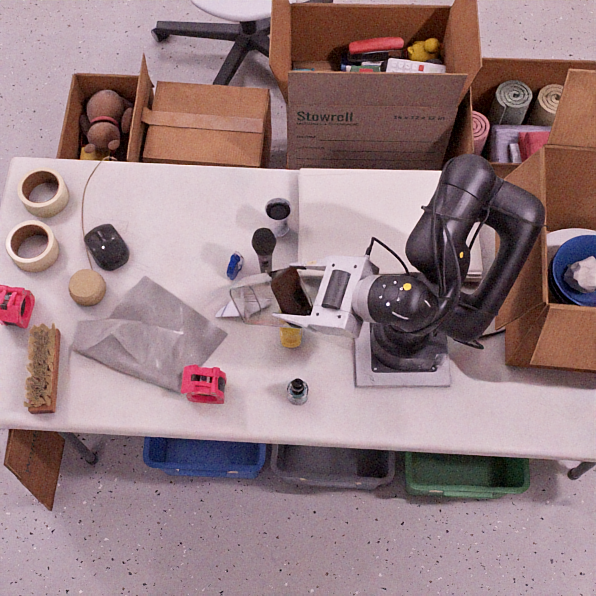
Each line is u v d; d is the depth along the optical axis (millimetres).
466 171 1337
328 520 2329
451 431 1671
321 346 1742
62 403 1699
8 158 2789
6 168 2774
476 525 2321
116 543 2309
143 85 2516
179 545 2306
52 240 1788
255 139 2497
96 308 1778
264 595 2254
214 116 2526
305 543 2306
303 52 2387
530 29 2980
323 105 2091
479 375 1715
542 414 1683
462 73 1937
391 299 1331
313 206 1829
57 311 1776
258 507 2344
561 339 1484
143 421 1683
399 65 2161
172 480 2375
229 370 1723
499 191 1412
